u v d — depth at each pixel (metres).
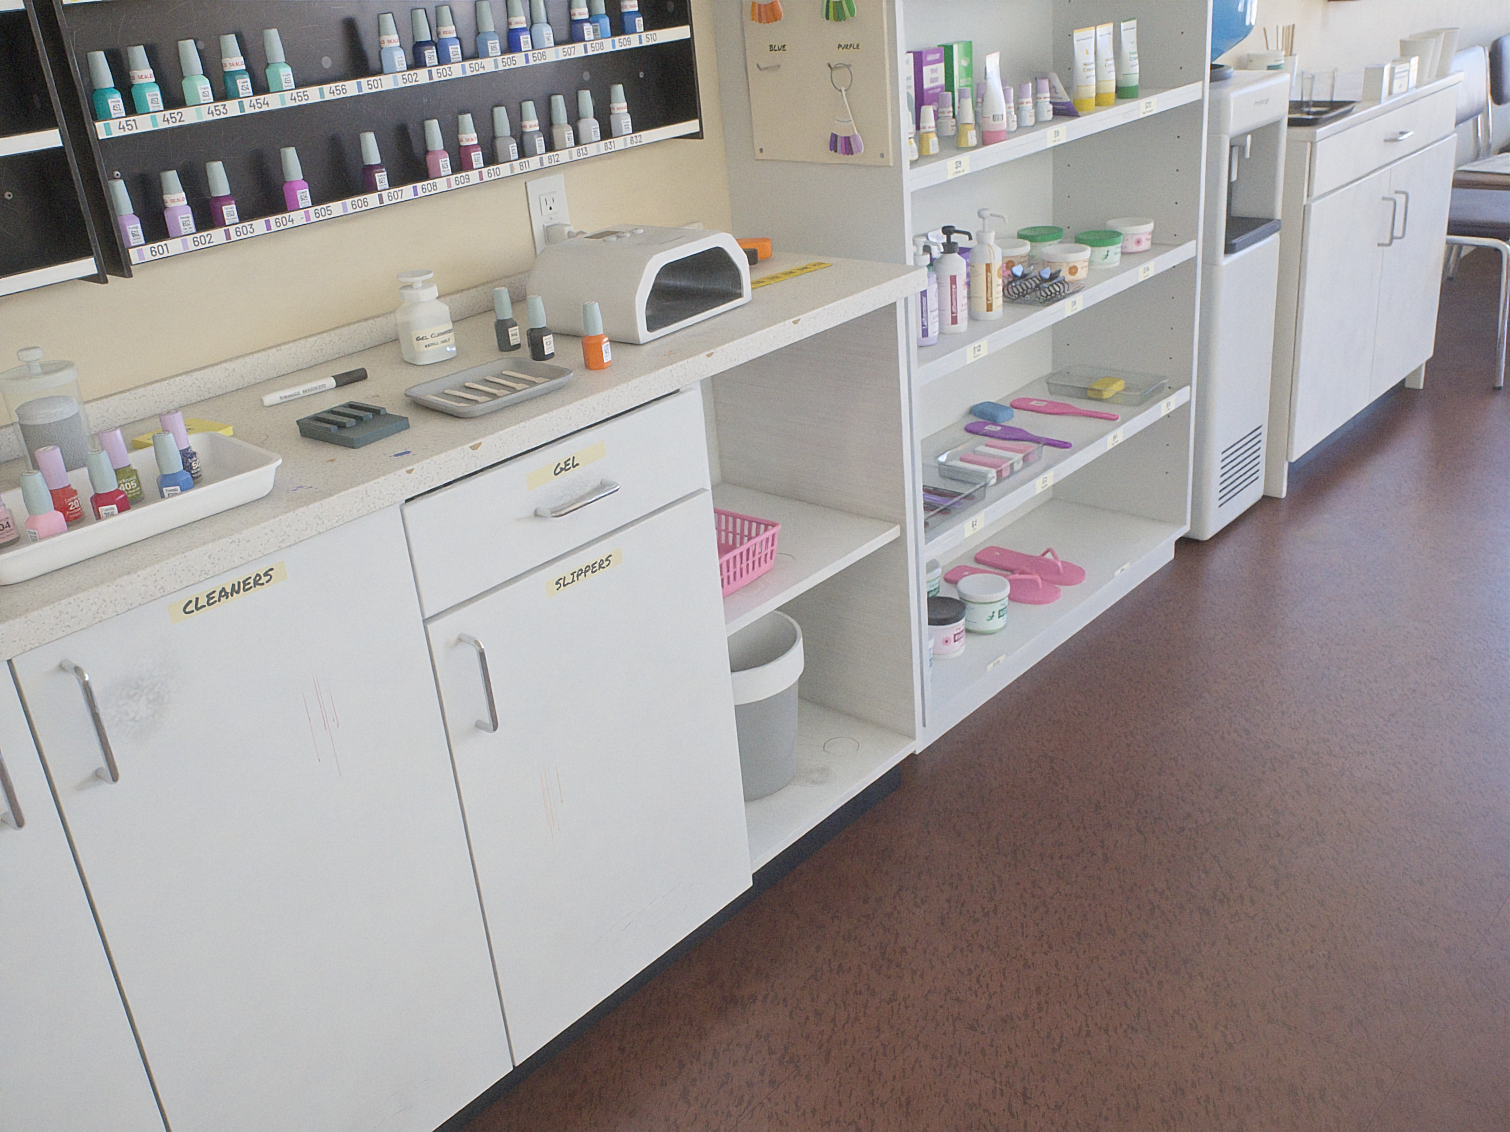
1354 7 4.075
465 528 1.542
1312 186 3.136
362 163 1.820
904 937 2.094
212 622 1.336
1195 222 2.859
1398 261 3.627
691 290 1.961
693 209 2.285
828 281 1.994
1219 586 3.035
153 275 1.656
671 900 1.939
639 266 1.753
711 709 1.915
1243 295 3.063
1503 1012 1.858
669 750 1.868
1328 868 2.154
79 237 1.536
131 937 1.344
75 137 1.519
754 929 2.140
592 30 1.979
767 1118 1.802
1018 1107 1.783
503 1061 1.760
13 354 1.559
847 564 2.132
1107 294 2.645
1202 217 2.860
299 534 1.357
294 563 1.389
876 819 2.371
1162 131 2.835
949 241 2.406
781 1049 1.910
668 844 1.908
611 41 1.991
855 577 2.321
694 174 2.270
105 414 1.633
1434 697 2.563
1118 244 2.762
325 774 1.469
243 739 1.388
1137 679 2.712
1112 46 2.750
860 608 2.339
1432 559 3.063
